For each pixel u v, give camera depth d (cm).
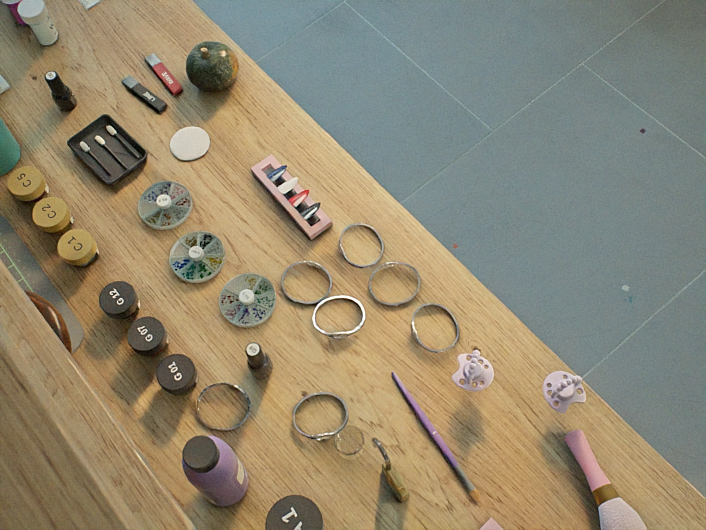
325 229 108.6
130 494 63.2
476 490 92.6
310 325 103.0
